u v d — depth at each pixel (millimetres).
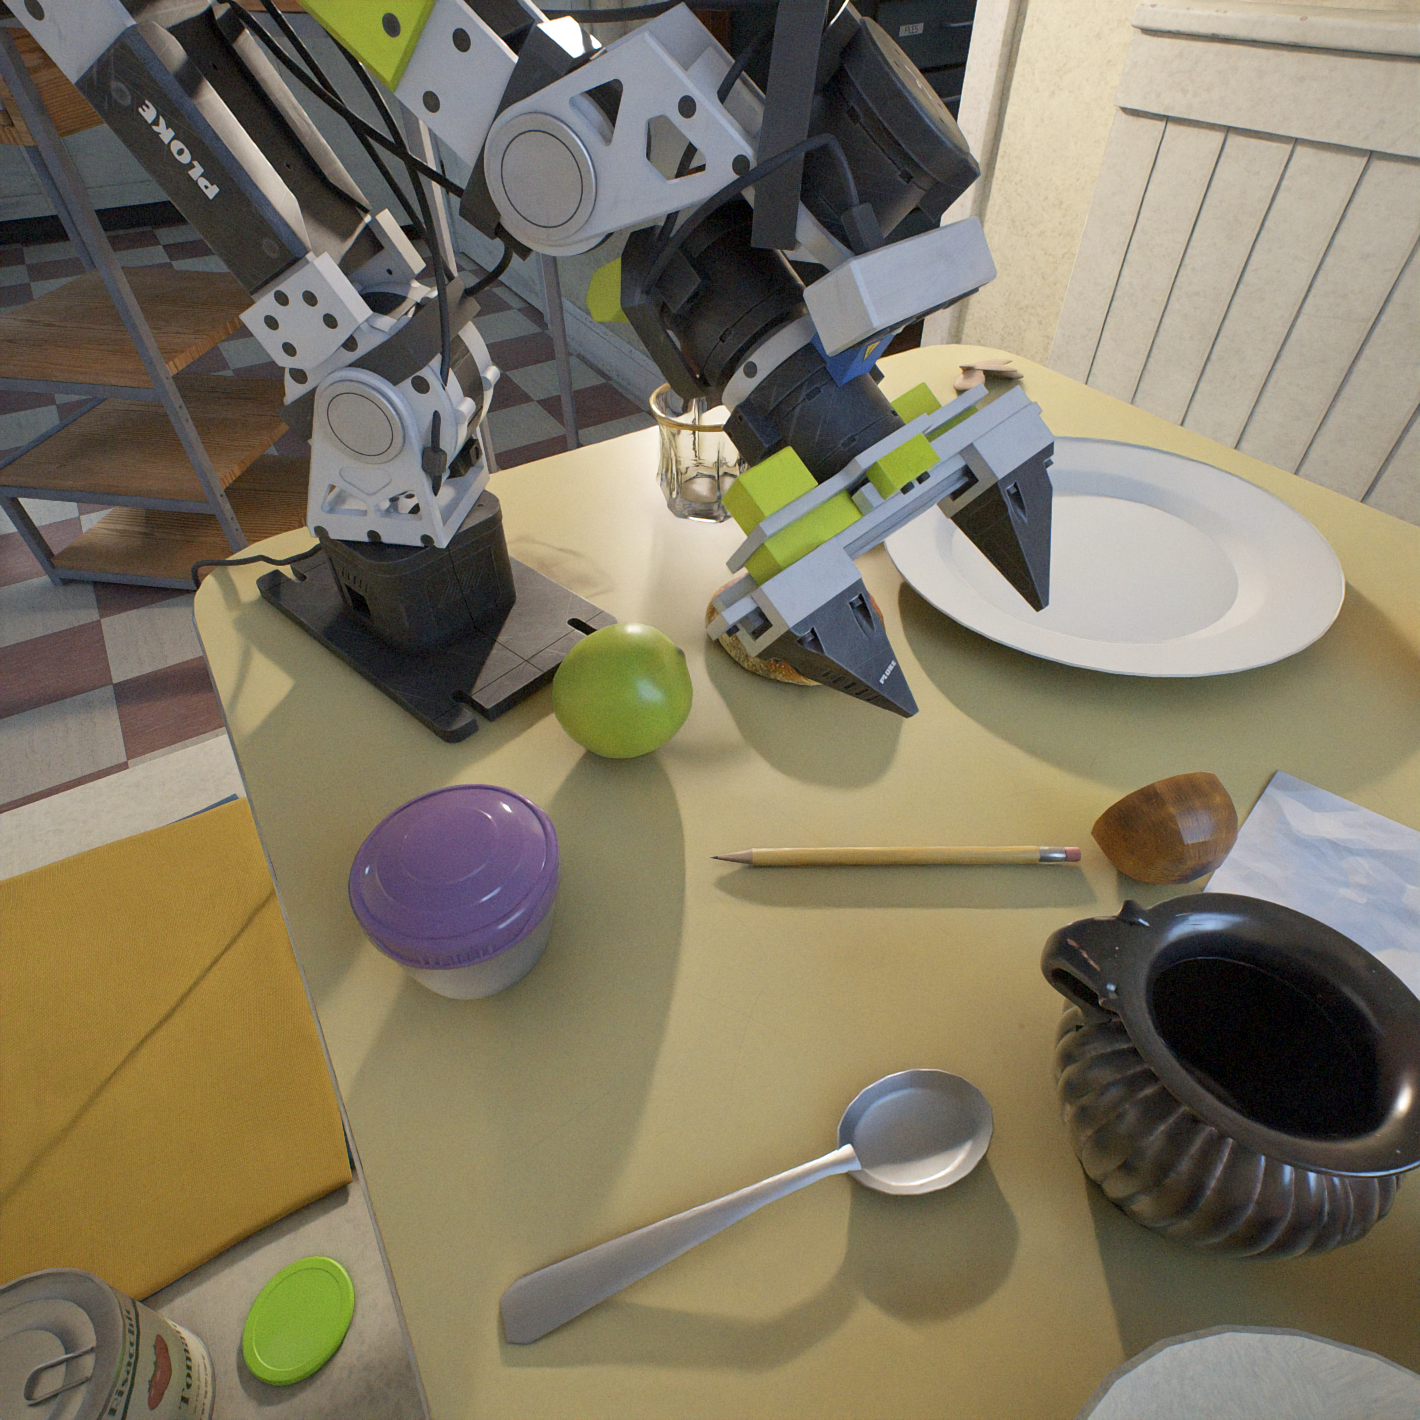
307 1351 541
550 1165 319
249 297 1772
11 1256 585
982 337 1404
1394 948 374
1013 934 383
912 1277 293
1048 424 720
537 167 335
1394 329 906
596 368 2657
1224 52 940
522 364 2689
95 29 340
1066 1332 282
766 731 475
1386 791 436
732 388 382
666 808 438
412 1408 524
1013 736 468
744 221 370
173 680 1668
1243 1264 295
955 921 388
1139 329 1128
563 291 2744
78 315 1709
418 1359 281
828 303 315
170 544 1886
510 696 486
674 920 391
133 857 808
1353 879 399
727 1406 270
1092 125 1137
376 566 468
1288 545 556
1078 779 445
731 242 369
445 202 3348
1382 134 855
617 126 324
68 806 863
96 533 1922
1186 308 1070
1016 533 402
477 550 502
